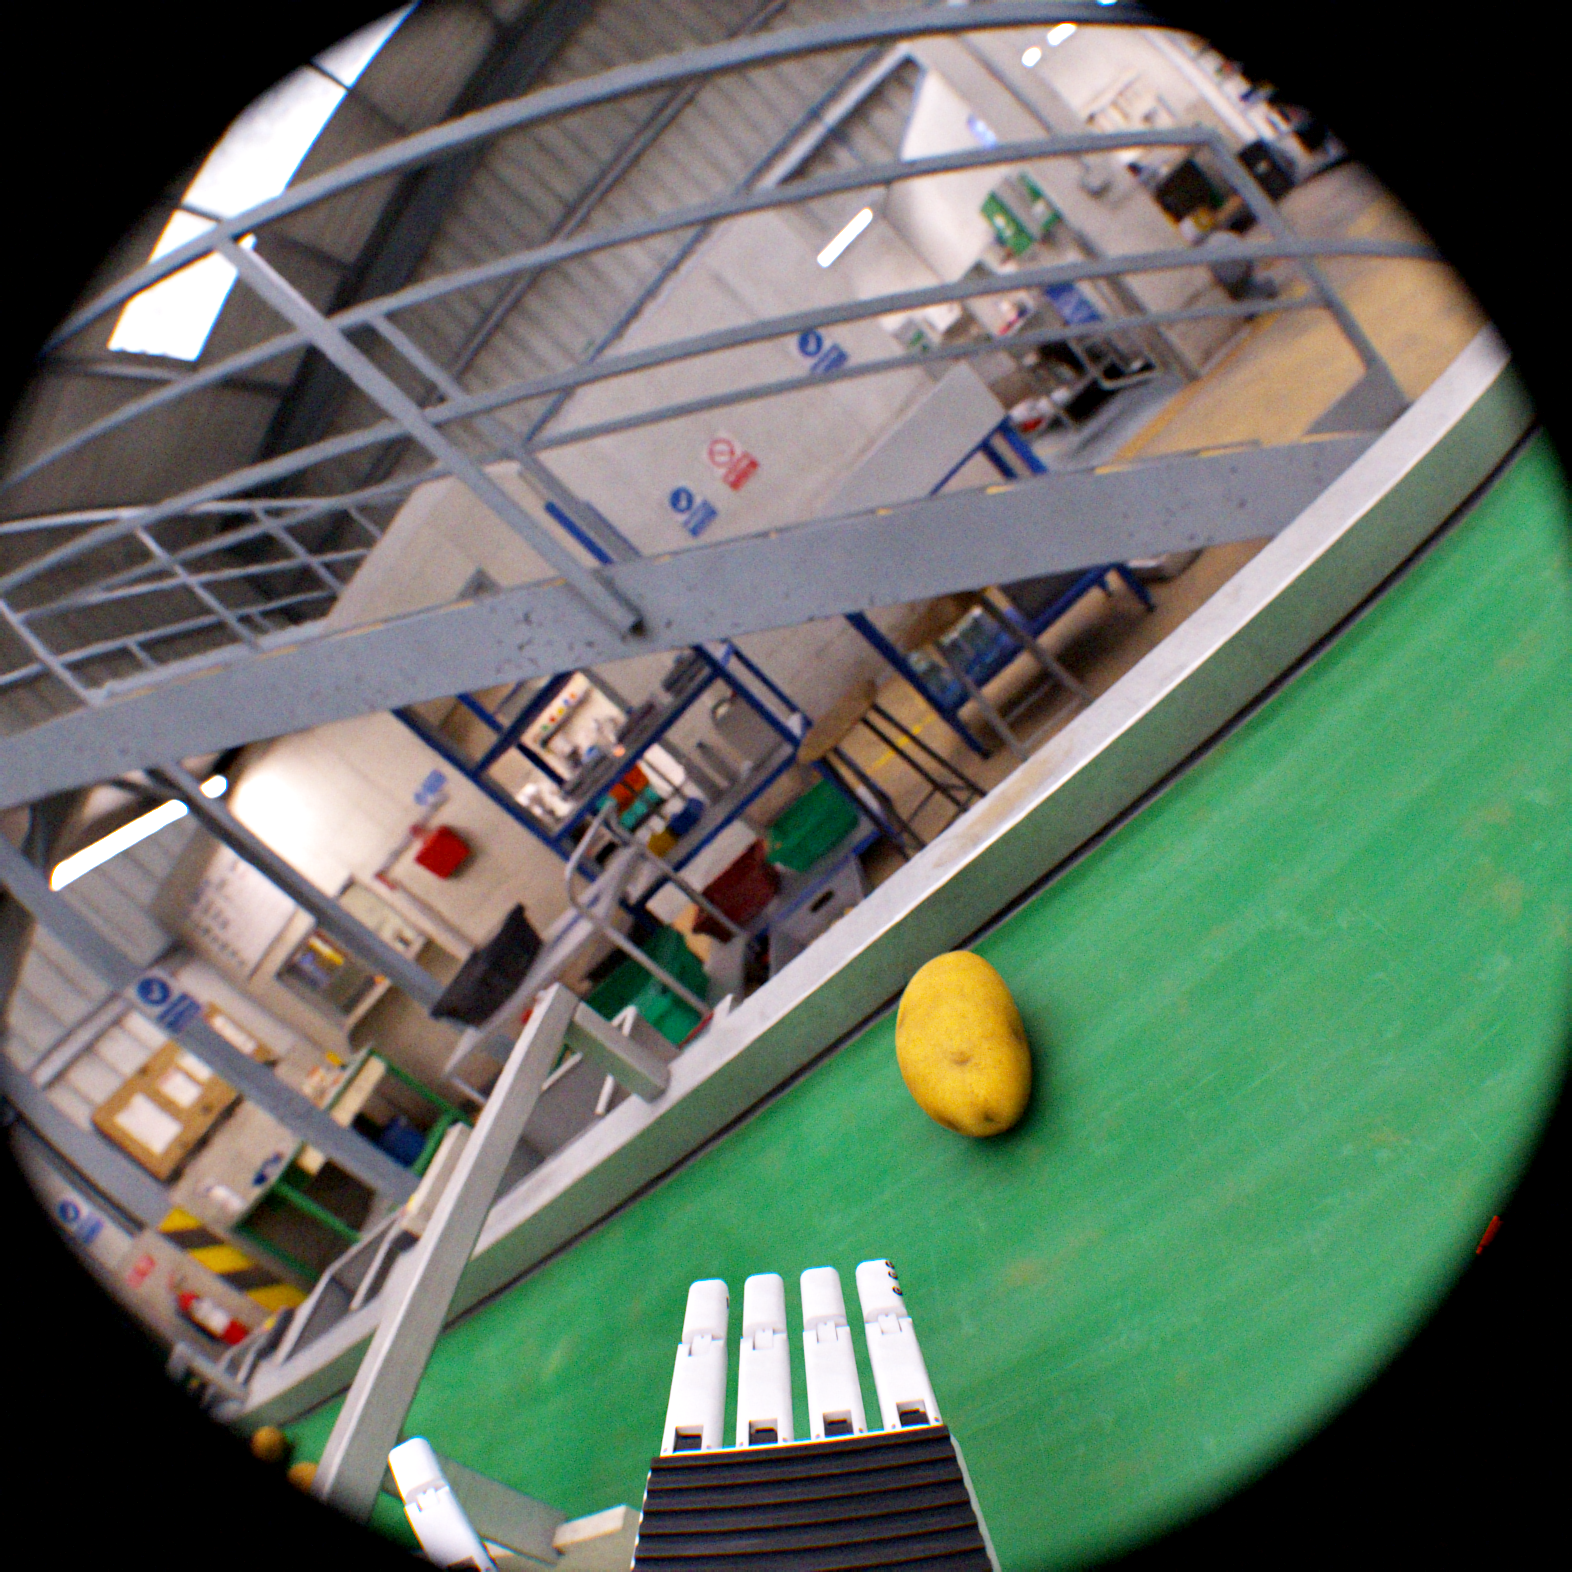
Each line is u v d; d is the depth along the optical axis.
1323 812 0.350
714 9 5.833
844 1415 0.181
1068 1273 0.288
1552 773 0.257
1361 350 1.975
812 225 6.557
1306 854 0.342
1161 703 0.450
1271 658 0.437
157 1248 3.131
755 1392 0.191
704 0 5.798
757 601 1.589
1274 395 2.923
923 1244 0.357
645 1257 0.534
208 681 1.687
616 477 4.172
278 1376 0.835
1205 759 0.452
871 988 0.529
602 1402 0.442
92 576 5.799
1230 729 0.462
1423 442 0.394
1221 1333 0.225
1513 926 0.236
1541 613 0.306
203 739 1.740
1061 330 2.017
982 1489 0.242
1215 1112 0.289
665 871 2.608
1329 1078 0.261
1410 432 0.412
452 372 7.060
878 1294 0.232
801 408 4.017
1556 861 0.235
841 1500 0.142
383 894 4.258
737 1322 0.412
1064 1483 0.223
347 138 5.280
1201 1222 0.261
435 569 3.597
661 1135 0.585
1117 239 3.640
